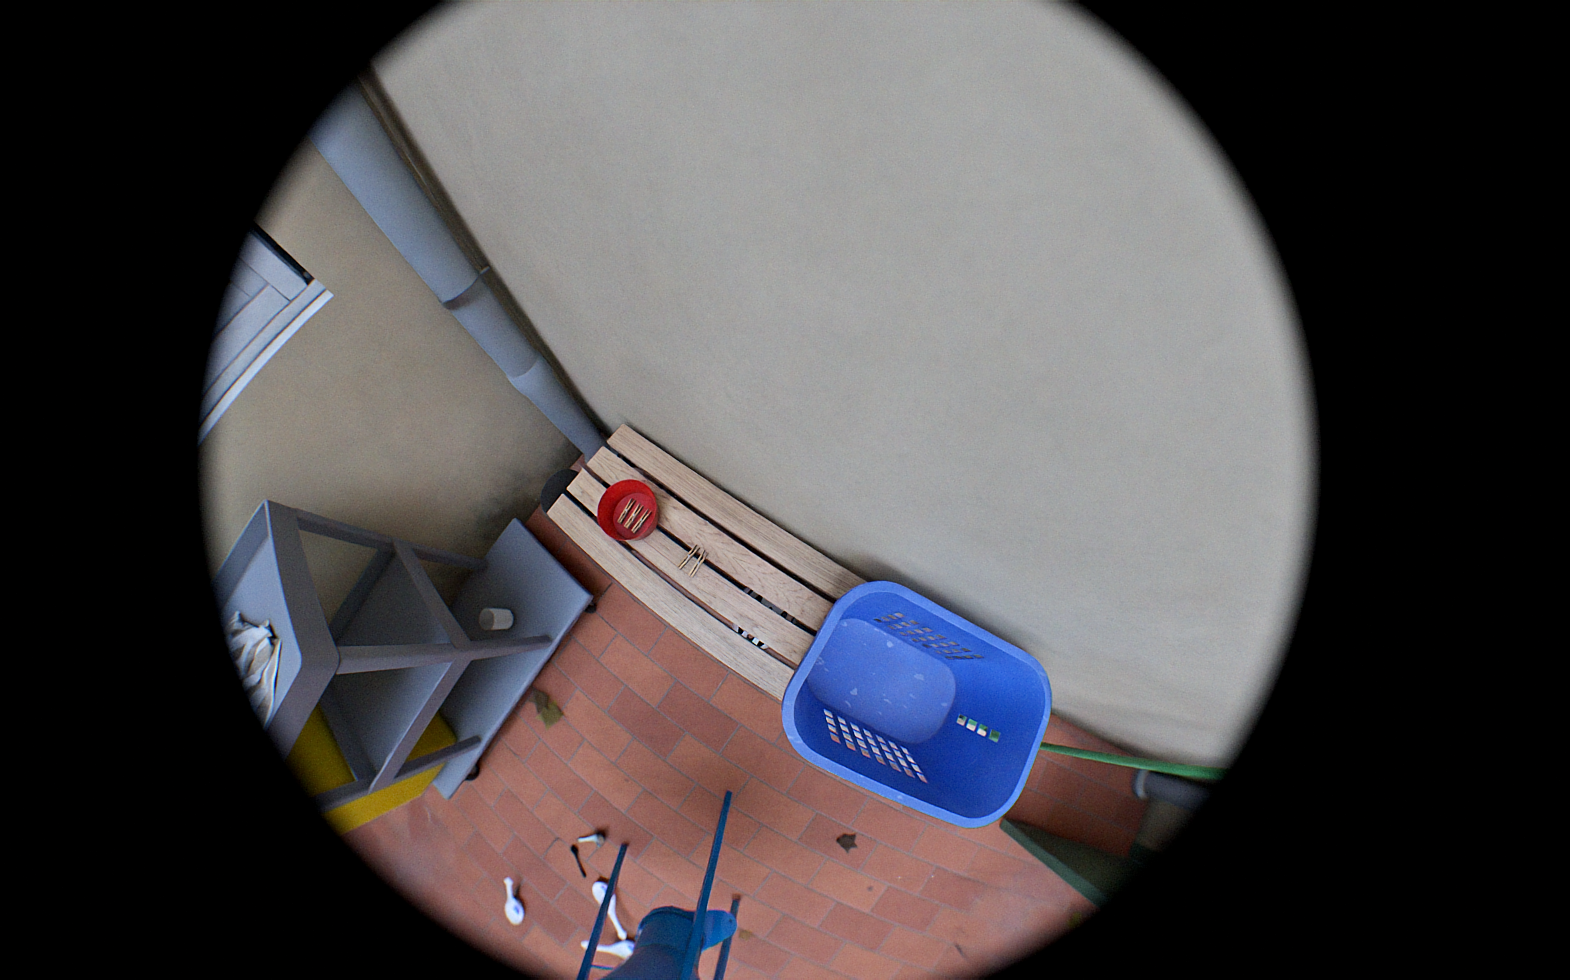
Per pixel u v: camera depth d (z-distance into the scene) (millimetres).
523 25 112
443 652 484
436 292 478
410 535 738
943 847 710
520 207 314
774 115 126
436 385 653
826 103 110
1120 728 564
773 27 88
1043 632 412
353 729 431
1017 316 143
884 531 480
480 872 595
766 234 198
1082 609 298
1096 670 393
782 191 165
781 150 142
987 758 430
